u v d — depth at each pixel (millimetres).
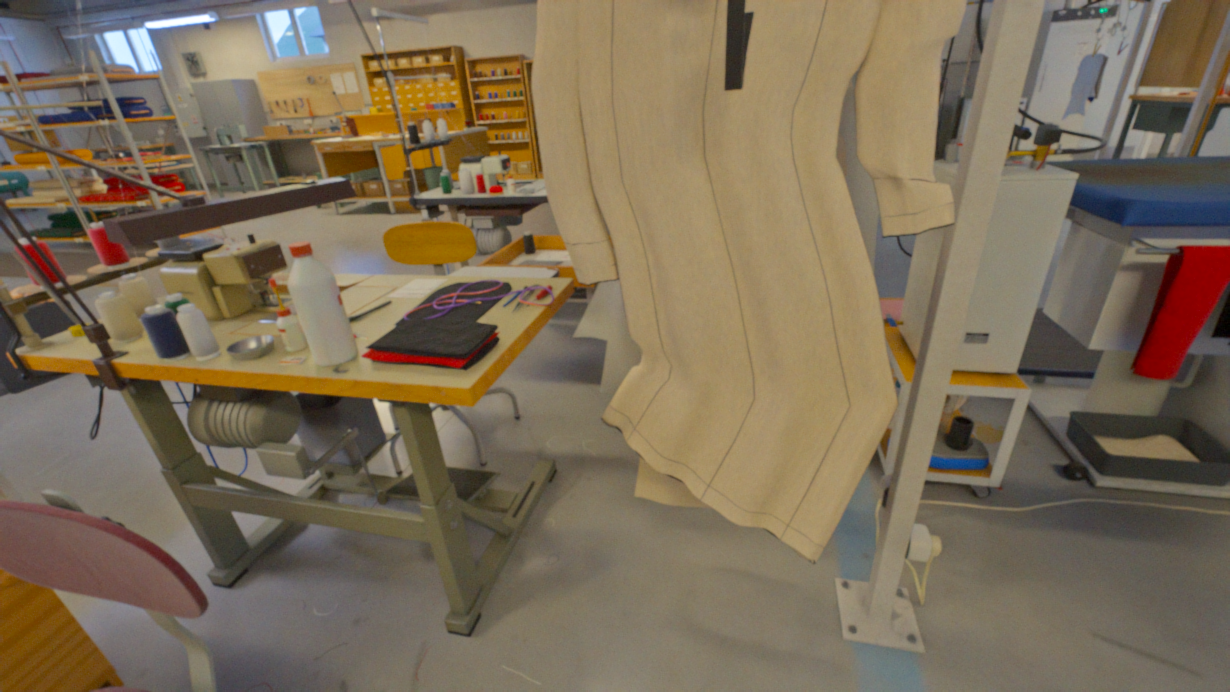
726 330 923
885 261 3808
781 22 682
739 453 1013
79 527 591
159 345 1096
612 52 803
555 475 1904
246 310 1384
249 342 1154
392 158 8650
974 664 1211
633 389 1087
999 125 805
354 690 1248
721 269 875
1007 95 787
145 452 2204
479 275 1778
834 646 1270
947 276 919
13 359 1209
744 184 791
